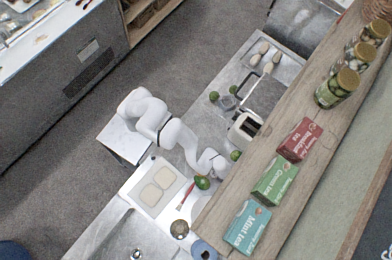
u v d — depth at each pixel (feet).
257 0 10.838
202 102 5.756
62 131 8.245
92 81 8.327
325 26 5.558
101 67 8.271
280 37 6.562
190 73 9.365
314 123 2.691
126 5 8.235
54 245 7.143
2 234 7.127
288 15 5.924
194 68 9.450
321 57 3.293
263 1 10.849
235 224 2.316
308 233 2.230
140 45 9.588
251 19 10.462
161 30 9.897
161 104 3.844
